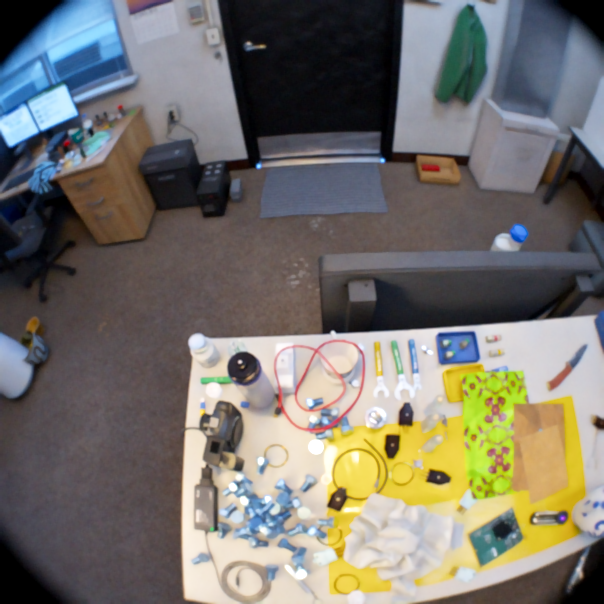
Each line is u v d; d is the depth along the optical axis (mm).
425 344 937
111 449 1517
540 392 830
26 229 1810
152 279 2070
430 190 2357
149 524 1317
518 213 2228
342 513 719
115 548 1227
